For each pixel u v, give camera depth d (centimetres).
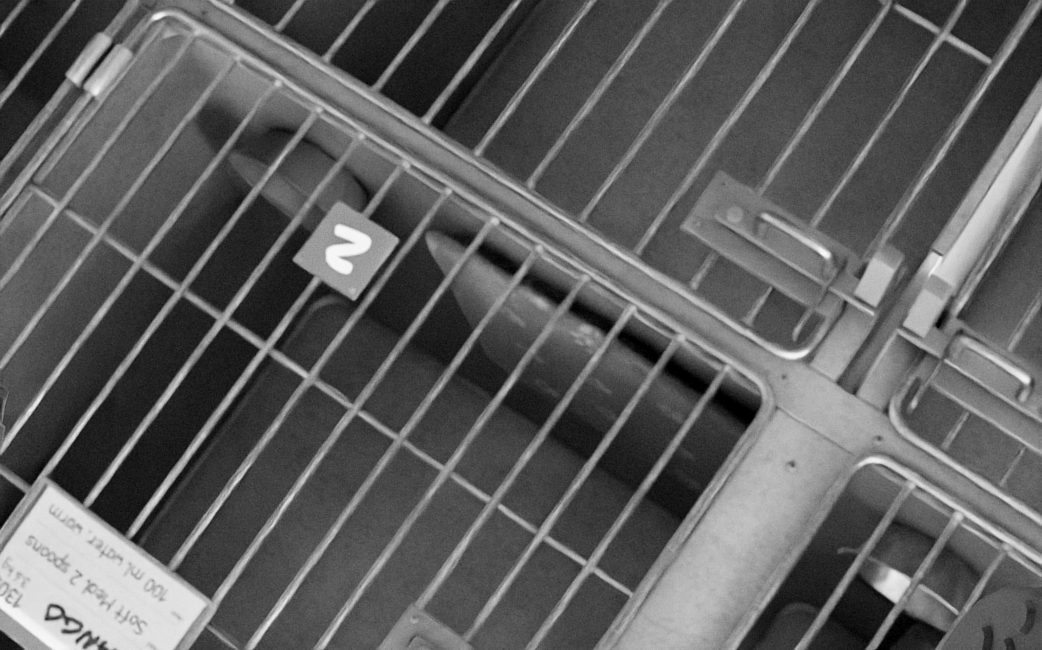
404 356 214.4
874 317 138.7
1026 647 15.9
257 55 147.6
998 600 16.6
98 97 148.1
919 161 215.9
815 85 219.6
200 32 148.8
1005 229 138.3
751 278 213.6
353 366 214.5
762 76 143.6
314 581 207.8
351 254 141.9
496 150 220.6
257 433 213.2
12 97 228.1
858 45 143.7
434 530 208.4
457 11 204.8
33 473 177.0
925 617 152.5
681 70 221.5
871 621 189.9
